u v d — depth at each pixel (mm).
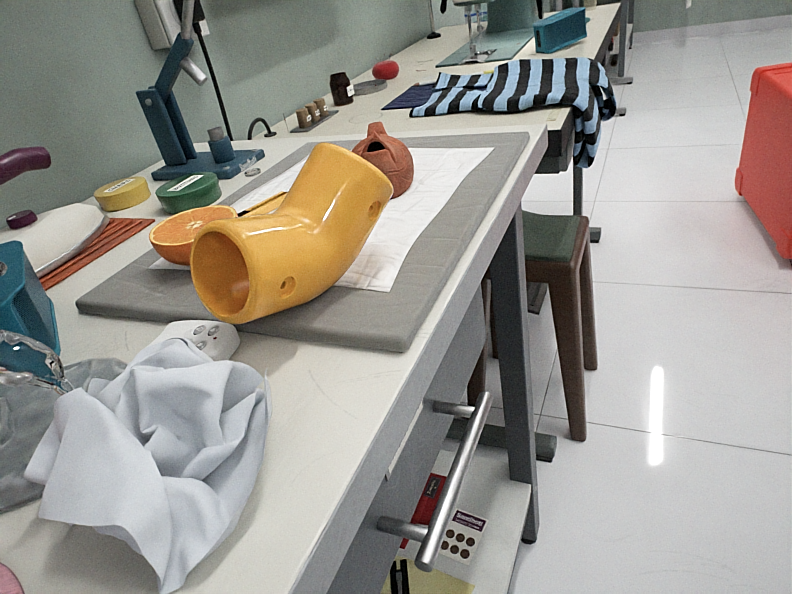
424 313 347
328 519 240
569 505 1105
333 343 346
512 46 1291
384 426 284
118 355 381
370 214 369
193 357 292
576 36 1189
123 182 672
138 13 789
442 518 348
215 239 333
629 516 1063
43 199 684
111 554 243
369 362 326
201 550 230
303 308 368
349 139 738
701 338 1447
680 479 1111
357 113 1021
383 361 325
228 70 962
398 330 328
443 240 416
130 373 277
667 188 2220
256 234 309
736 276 1647
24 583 238
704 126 2723
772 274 1625
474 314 528
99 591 229
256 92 1033
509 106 838
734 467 1113
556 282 1050
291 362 339
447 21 1921
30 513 272
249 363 346
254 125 946
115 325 418
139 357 298
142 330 404
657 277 1713
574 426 1214
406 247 415
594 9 1583
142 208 643
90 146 736
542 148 633
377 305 355
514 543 857
